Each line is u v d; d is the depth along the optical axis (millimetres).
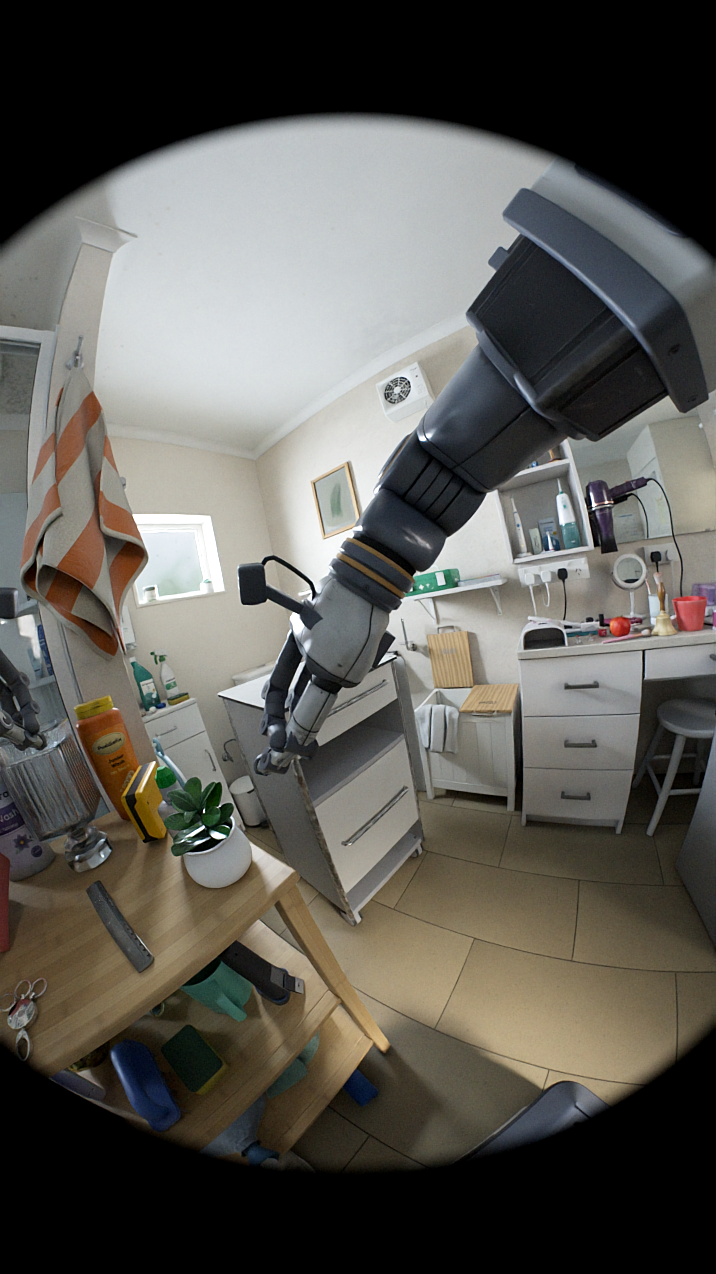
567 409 83
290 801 759
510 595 1242
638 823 773
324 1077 258
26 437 799
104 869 268
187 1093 123
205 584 1665
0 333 223
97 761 359
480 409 108
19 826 239
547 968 461
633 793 919
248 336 907
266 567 2030
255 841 1297
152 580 1511
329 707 193
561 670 825
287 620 2153
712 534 657
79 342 323
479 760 1184
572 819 924
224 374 1099
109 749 375
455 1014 424
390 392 1225
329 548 1778
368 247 565
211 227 384
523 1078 216
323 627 183
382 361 1224
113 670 478
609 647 713
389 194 356
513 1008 392
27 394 657
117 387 905
